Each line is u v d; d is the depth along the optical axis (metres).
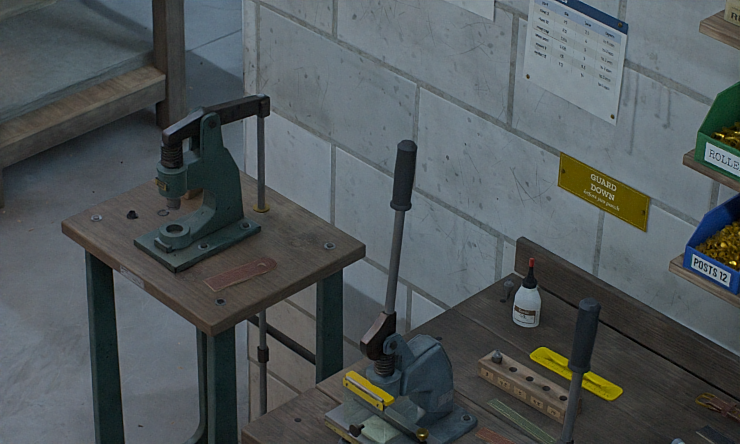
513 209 3.287
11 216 5.016
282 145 3.734
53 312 4.640
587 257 3.190
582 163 3.108
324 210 3.709
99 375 3.516
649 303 3.114
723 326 3.004
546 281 3.259
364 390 2.769
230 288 3.177
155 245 3.252
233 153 5.331
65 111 5.112
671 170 2.965
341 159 3.606
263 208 3.393
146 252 3.254
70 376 4.418
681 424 2.952
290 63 3.613
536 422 2.950
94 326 3.453
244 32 3.688
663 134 2.949
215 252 3.261
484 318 3.190
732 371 2.996
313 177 3.695
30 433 4.229
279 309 3.963
